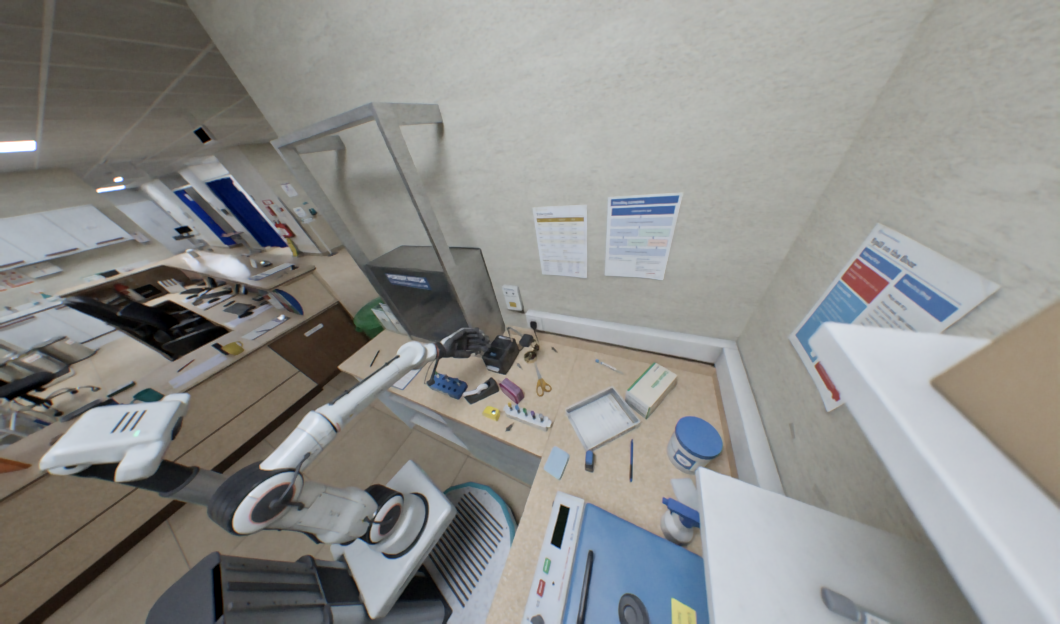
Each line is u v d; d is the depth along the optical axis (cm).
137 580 143.5
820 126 48.8
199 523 163.4
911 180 36.3
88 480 141.0
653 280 84.9
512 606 58.6
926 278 32.2
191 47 153.7
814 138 50.1
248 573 49.6
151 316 275.6
